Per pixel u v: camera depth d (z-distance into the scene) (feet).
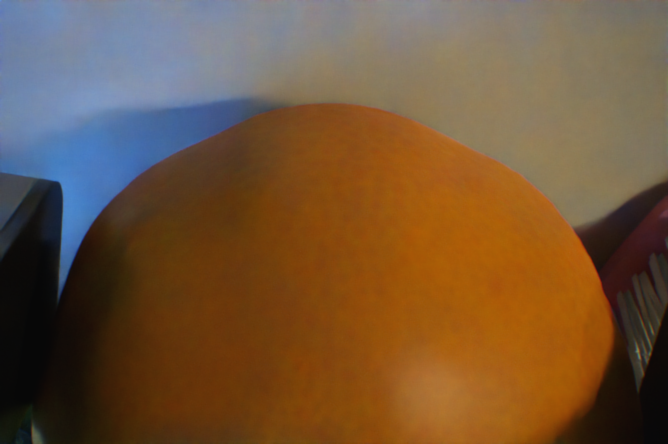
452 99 0.404
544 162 0.421
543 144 0.416
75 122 0.412
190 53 0.392
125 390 0.309
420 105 0.405
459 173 0.333
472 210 0.321
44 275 0.366
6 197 0.344
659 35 0.386
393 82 0.399
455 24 0.384
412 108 0.406
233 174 0.327
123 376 0.310
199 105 0.406
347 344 0.290
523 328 0.306
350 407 0.289
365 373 0.288
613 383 0.333
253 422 0.293
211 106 0.406
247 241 0.307
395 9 0.381
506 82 0.399
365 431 0.289
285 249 0.302
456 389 0.293
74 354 0.328
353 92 0.402
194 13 0.382
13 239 0.319
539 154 0.419
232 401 0.295
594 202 0.433
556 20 0.383
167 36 0.388
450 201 0.319
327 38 0.388
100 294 0.326
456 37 0.387
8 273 0.318
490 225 0.321
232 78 0.399
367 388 0.288
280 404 0.291
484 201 0.328
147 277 0.316
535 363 0.305
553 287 0.321
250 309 0.298
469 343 0.296
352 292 0.294
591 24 0.384
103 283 0.327
